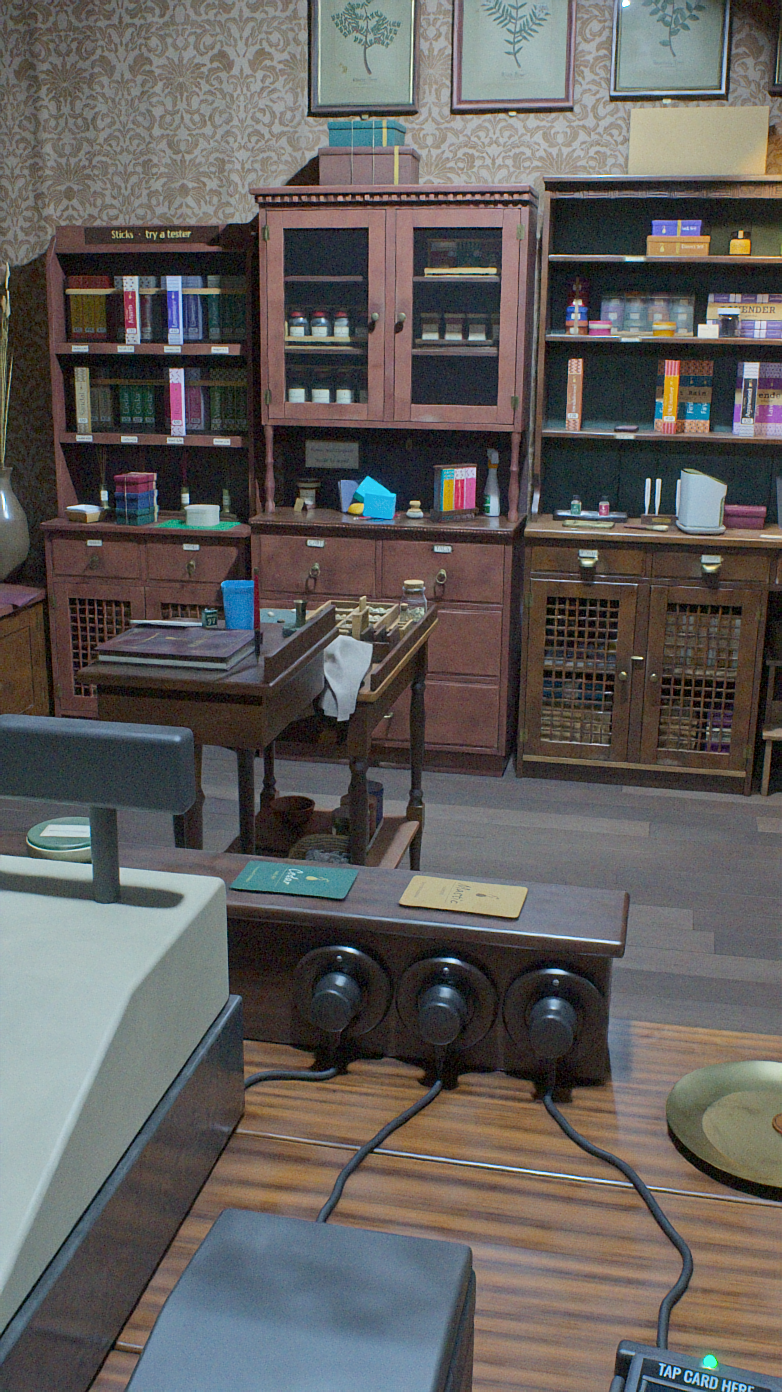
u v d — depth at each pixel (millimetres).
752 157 3957
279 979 1057
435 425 4332
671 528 4283
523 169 4321
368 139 4183
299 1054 1059
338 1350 583
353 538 4353
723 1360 742
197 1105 866
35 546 5065
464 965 1006
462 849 3869
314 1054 1059
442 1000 996
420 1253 655
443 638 4378
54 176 4660
